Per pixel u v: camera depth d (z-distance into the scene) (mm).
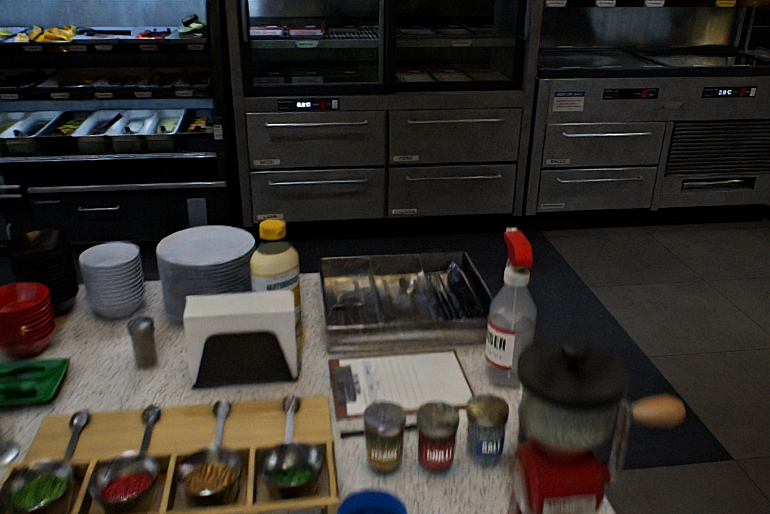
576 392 584
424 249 3700
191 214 3548
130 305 1245
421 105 3491
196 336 1036
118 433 965
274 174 3538
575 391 586
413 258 1408
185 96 3500
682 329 2993
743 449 2304
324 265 1387
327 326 1146
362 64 4011
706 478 2180
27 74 3666
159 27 3803
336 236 3795
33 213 3428
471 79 3681
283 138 3466
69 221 3470
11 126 3556
